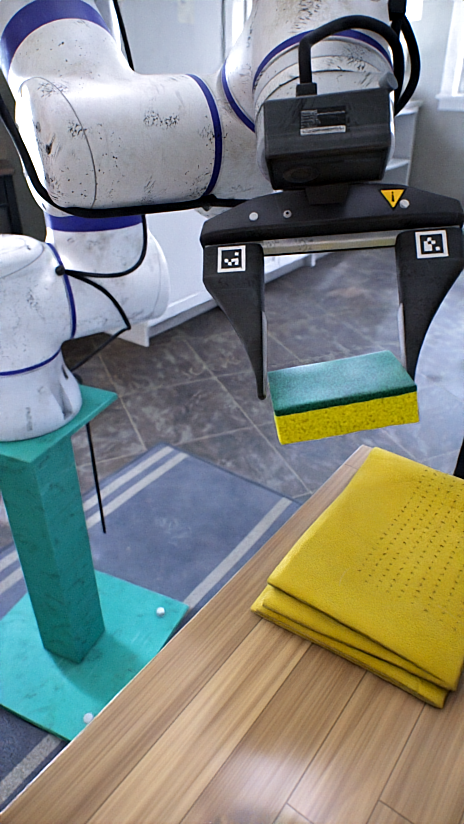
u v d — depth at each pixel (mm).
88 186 427
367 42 365
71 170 412
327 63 357
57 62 427
